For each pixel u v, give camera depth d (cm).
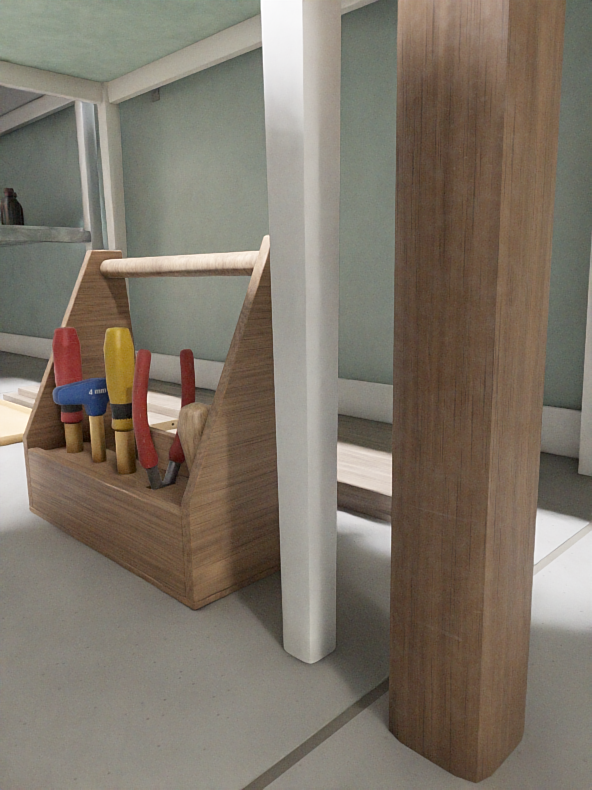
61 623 49.4
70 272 193.2
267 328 52.9
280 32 36.8
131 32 120.8
